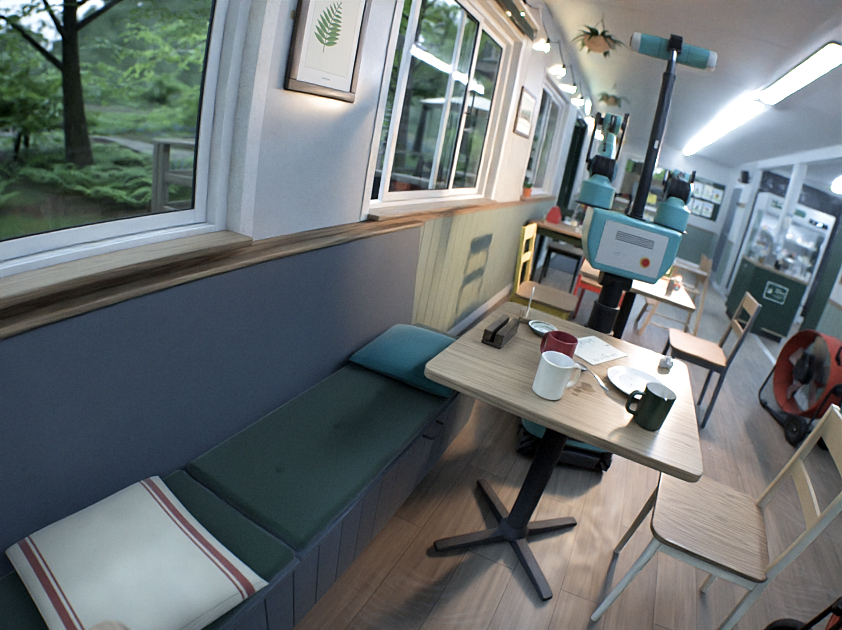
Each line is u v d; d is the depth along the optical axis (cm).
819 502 179.1
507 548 146.2
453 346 119.6
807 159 390.5
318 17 98.4
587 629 115.5
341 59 113.0
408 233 183.9
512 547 145.3
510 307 157.4
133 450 87.5
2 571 59.0
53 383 67.6
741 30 189.0
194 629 58.4
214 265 98.8
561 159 479.8
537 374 102.1
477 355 117.0
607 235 167.5
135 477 88.9
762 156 539.0
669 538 99.0
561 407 98.7
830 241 563.9
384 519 140.0
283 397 135.2
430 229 212.6
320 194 131.2
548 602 125.2
